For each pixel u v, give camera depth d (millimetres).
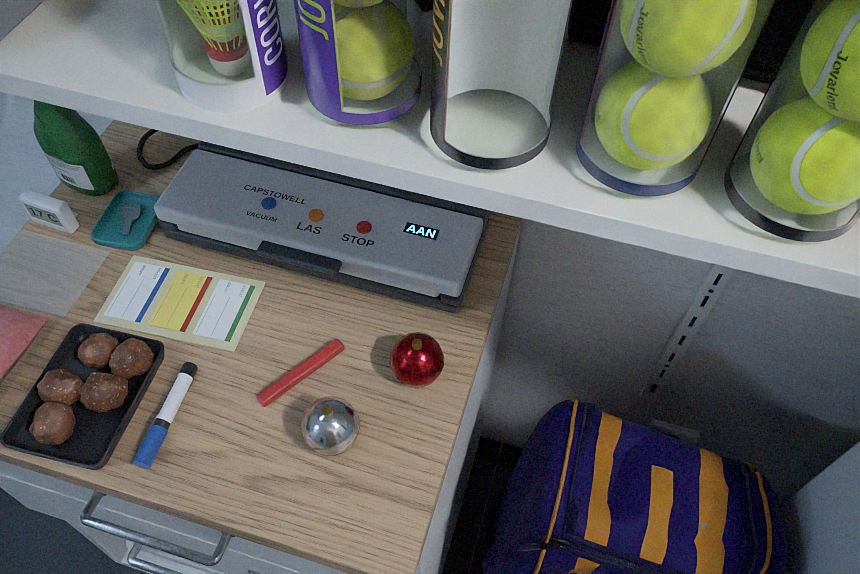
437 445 746
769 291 939
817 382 1057
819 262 404
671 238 418
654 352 1118
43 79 481
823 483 879
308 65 434
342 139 454
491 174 439
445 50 381
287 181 877
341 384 786
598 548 840
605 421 931
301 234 828
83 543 1462
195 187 868
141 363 764
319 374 792
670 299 1009
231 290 851
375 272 817
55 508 996
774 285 928
